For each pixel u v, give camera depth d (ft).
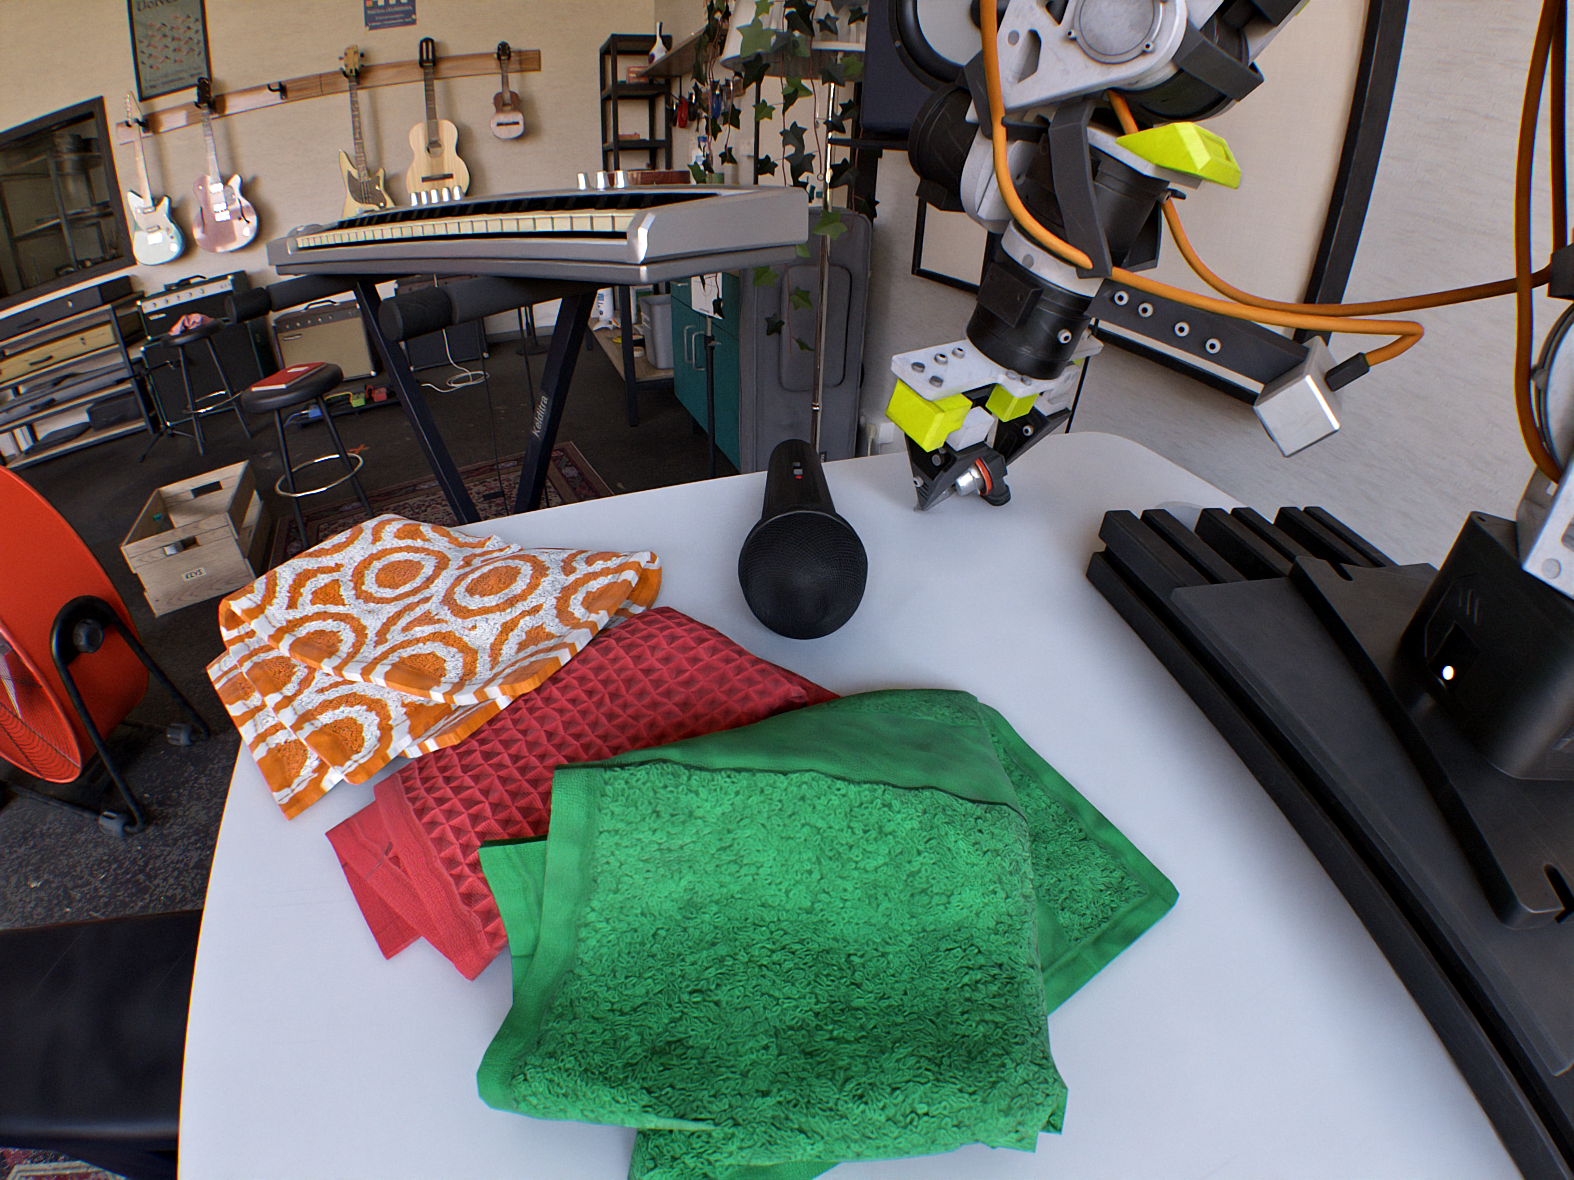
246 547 5.789
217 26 6.625
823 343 4.661
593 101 10.597
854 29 2.876
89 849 2.840
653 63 8.254
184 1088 0.351
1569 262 0.376
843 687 0.834
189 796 3.349
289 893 0.528
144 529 4.828
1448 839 0.455
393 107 9.070
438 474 2.792
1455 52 1.377
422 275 10.499
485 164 10.470
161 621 4.771
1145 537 0.929
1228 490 3.080
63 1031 0.415
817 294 4.461
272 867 0.547
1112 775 0.726
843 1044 0.401
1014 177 0.836
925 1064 0.385
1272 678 0.644
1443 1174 0.320
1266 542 0.980
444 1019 0.461
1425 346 1.957
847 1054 0.393
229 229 8.487
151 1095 0.405
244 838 0.567
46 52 5.065
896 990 0.445
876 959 0.466
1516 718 0.462
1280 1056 0.444
